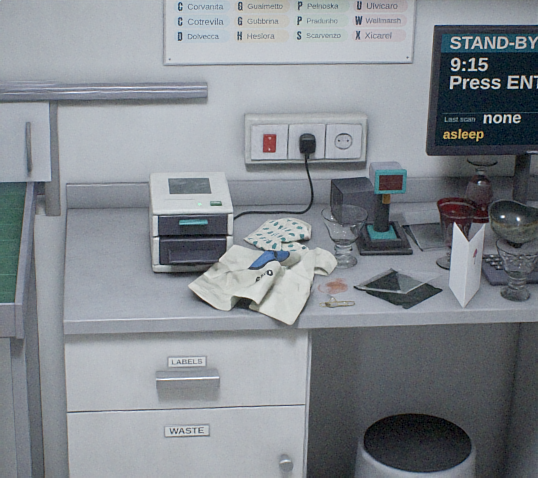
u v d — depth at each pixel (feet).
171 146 11.695
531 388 12.296
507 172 12.092
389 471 11.594
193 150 11.728
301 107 11.682
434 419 12.219
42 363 12.328
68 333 10.119
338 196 11.589
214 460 10.719
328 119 11.605
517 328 12.649
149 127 11.613
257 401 10.563
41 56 11.294
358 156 11.723
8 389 12.391
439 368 12.722
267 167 11.852
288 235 11.148
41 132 11.472
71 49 11.298
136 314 10.186
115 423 10.511
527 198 12.145
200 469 10.737
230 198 10.804
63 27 11.223
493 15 11.549
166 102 11.547
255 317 10.222
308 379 10.608
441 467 11.579
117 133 11.604
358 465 11.902
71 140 11.586
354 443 12.930
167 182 11.025
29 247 10.820
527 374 12.408
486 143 11.331
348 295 10.530
